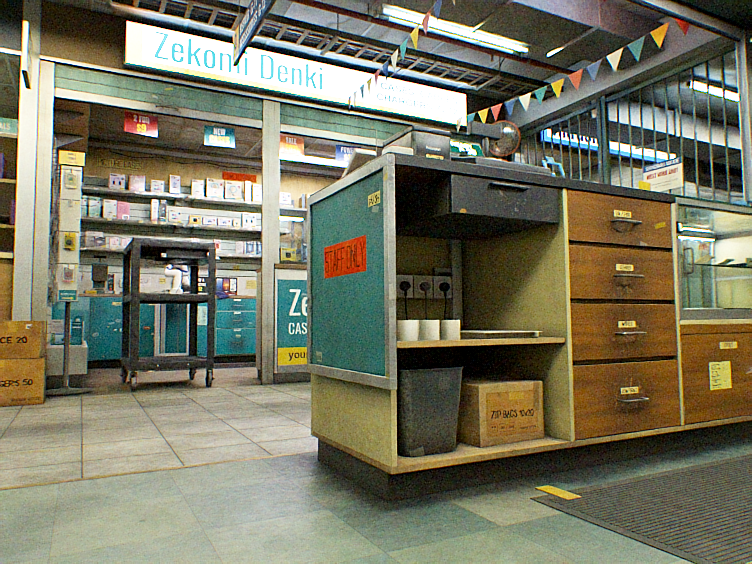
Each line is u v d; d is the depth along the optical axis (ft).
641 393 6.187
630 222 6.135
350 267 5.379
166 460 6.329
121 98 12.805
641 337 6.247
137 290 12.674
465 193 5.264
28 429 8.250
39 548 3.880
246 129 20.425
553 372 5.888
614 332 6.054
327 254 5.894
